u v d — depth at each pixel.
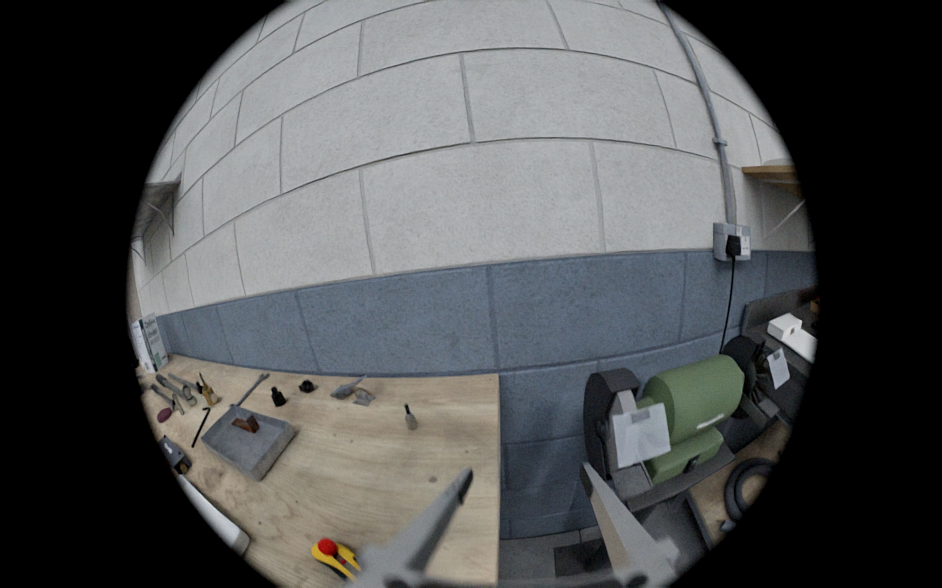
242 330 0.608
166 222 0.488
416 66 0.403
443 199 0.484
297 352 0.603
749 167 0.341
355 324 0.565
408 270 0.527
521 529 0.778
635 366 0.549
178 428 0.278
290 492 0.250
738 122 0.333
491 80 0.409
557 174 0.456
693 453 0.275
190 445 0.250
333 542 0.171
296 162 0.470
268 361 0.626
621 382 0.298
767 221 0.401
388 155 0.463
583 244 0.488
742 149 0.359
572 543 0.716
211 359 0.674
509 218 0.486
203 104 0.387
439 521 0.087
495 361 0.568
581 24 0.334
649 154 0.422
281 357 0.614
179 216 0.520
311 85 0.413
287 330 0.587
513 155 0.453
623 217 0.465
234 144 0.452
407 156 0.466
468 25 0.363
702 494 0.538
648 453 0.323
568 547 0.695
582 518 0.749
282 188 0.492
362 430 0.414
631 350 0.539
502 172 0.463
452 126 0.442
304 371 0.619
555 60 0.381
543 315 0.530
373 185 0.482
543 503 0.711
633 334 0.528
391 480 0.307
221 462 0.253
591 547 0.658
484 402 0.475
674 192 0.436
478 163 0.461
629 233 0.472
